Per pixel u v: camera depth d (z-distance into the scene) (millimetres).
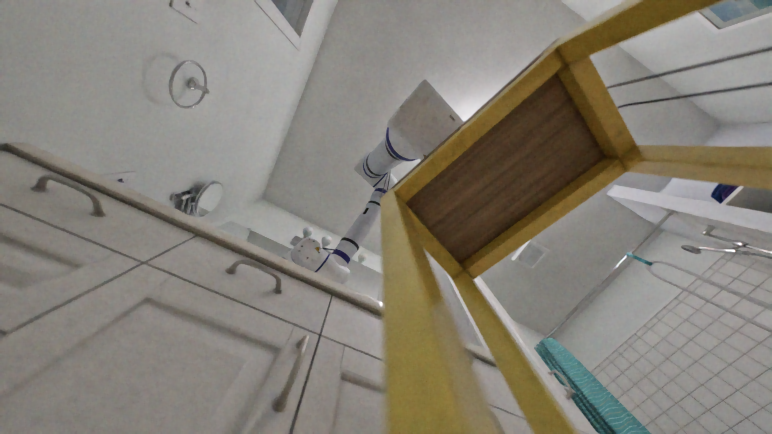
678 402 1751
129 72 680
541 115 496
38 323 304
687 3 258
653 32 1577
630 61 1835
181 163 1039
